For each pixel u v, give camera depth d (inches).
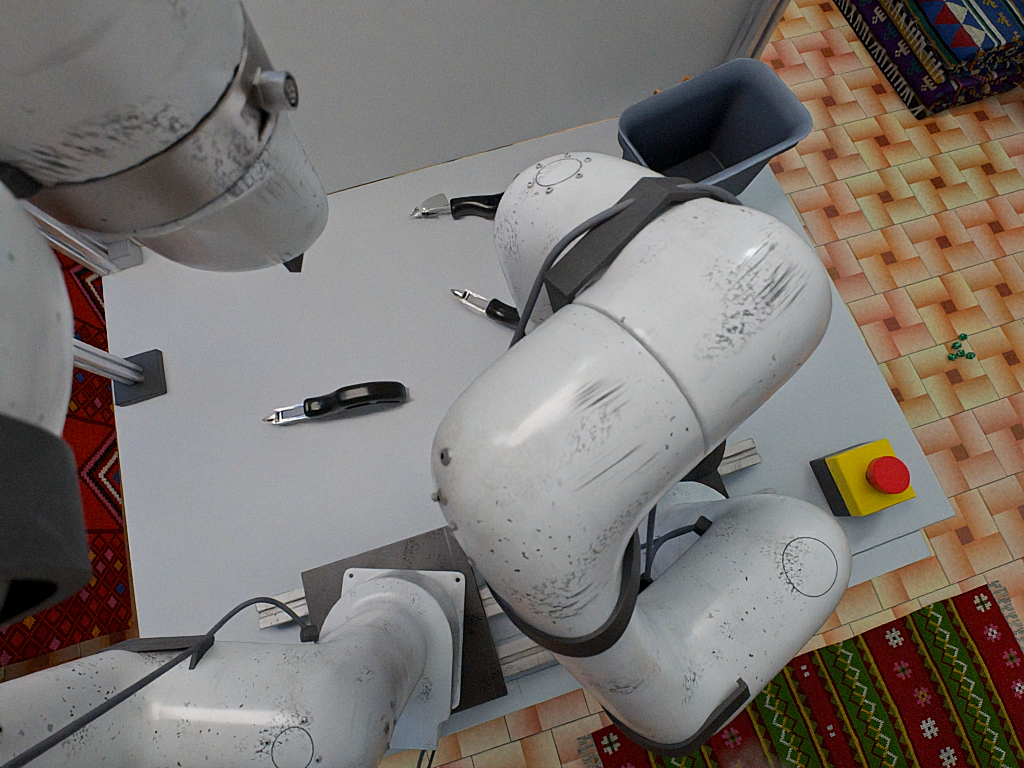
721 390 6.68
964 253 61.88
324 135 24.47
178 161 4.73
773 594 10.95
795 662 49.22
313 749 10.18
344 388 23.25
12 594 3.46
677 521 16.26
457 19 20.97
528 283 9.82
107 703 7.56
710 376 6.59
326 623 18.28
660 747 10.17
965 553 52.08
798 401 24.96
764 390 7.14
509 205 9.67
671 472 6.79
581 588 6.73
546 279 8.01
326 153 25.57
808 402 24.95
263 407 24.99
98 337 54.74
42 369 2.75
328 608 21.12
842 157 65.82
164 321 26.29
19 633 36.99
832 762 46.78
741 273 6.84
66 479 2.73
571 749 47.44
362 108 23.69
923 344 58.56
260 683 10.87
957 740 47.15
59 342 2.92
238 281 26.91
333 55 20.75
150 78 4.04
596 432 6.28
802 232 27.60
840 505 22.69
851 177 65.08
